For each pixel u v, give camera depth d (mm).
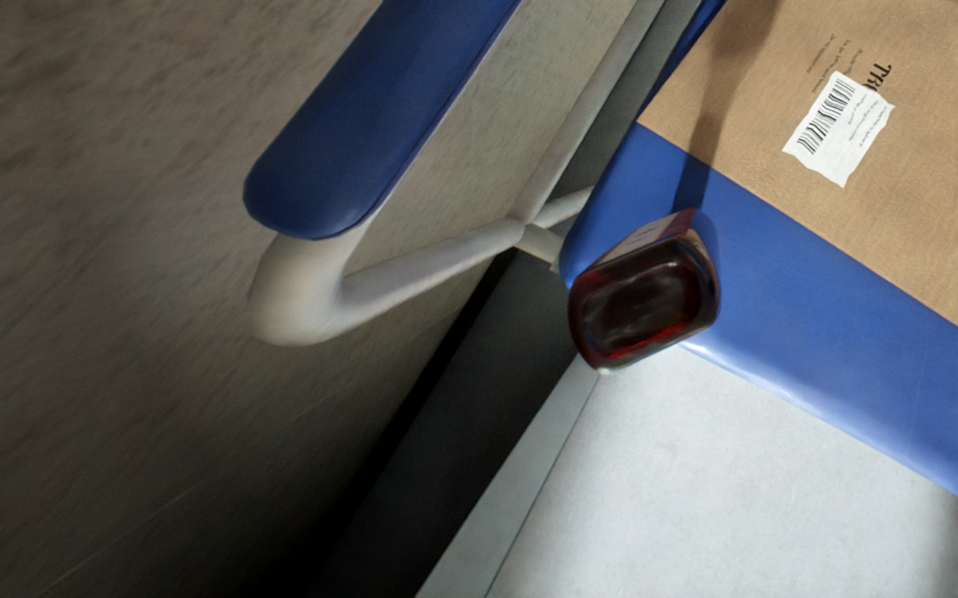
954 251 367
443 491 756
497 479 457
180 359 318
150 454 343
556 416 561
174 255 275
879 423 350
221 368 352
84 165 219
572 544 745
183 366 323
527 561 742
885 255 365
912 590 744
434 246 315
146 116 227
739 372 359
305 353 430
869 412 351
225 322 332
